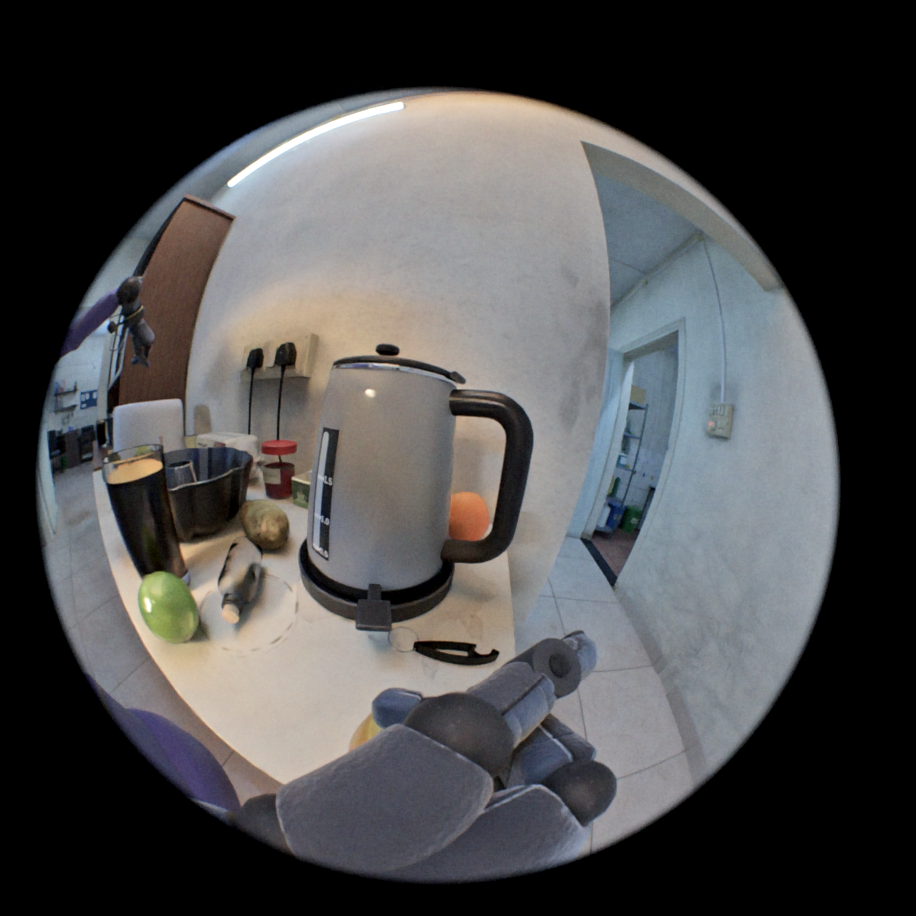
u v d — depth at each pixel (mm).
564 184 186
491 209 263
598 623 1127
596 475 2105
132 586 93
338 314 392
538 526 434
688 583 738
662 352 2091
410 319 374
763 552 304
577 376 347
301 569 204
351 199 285
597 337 316
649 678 654
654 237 563
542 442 392
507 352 362
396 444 166
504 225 275
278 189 256
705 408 751
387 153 200
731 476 567
